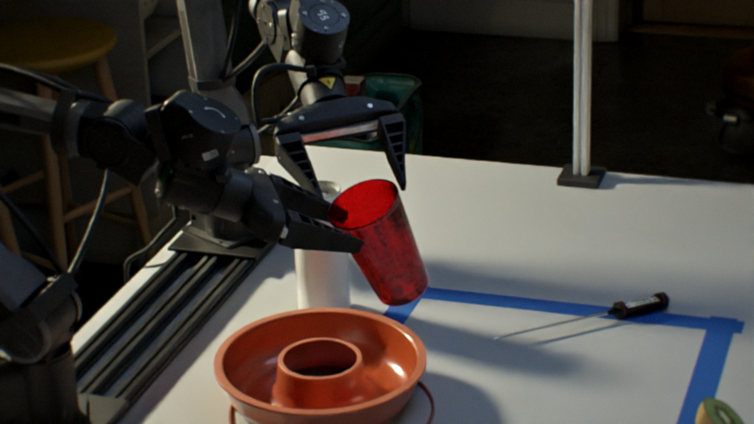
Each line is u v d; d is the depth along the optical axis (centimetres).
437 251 241.2
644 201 253.9
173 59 430.2
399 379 207.6
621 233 244.3
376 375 209.1
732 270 232.6
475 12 575.7
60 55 366.8
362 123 199.2
